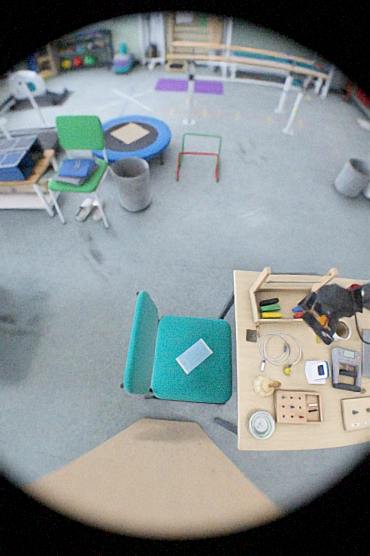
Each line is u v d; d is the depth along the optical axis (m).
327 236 2.157
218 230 2.178
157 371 1.166
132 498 0.288
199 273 1.955
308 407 0.822
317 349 0.936
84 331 1.714
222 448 1.356
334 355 0.906
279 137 2.978
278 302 1.031
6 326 1.720
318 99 3.728
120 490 0.312
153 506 0.269
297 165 2.682
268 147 2.848
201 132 2.989
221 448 1.356
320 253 2.060
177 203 2.344
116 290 1.877
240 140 2.909
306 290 1.045
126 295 1.856
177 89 3.672
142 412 1.459
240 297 1.051
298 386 0.867
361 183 2.227
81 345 1.664
